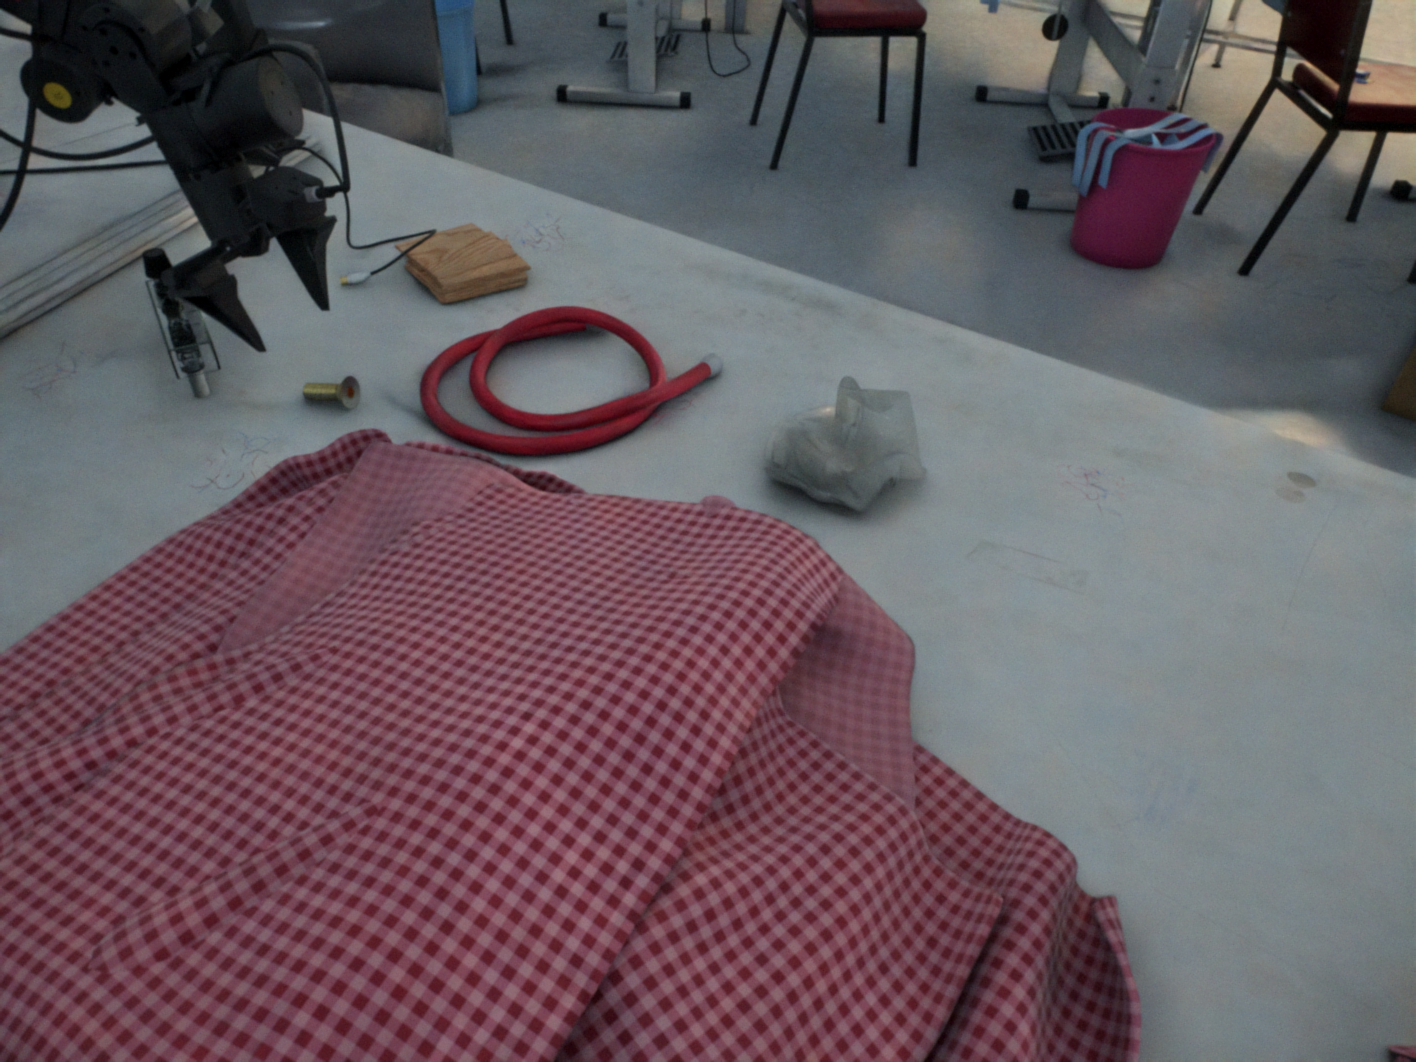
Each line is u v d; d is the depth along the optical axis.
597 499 0.794
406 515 0.780
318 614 0.695
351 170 1.407
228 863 0.520
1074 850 0.639
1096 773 0.684
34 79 0.781
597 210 1.331
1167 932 0.600
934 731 0.706
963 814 0.652
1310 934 0.601
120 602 0.773
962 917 0.571
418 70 2.691
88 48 0.780
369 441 0.869
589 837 0.533
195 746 0.589
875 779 0.626
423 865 0.503
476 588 0.680
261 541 0.786
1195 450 0.965
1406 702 0.738
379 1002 0.461
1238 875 0.629
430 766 0.542
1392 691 0.745
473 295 1.148
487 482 0.810
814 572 0.708
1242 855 0.640
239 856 0.523
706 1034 0.492
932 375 1.051
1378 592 0.824
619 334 1.059
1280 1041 0.554
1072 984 0.568
